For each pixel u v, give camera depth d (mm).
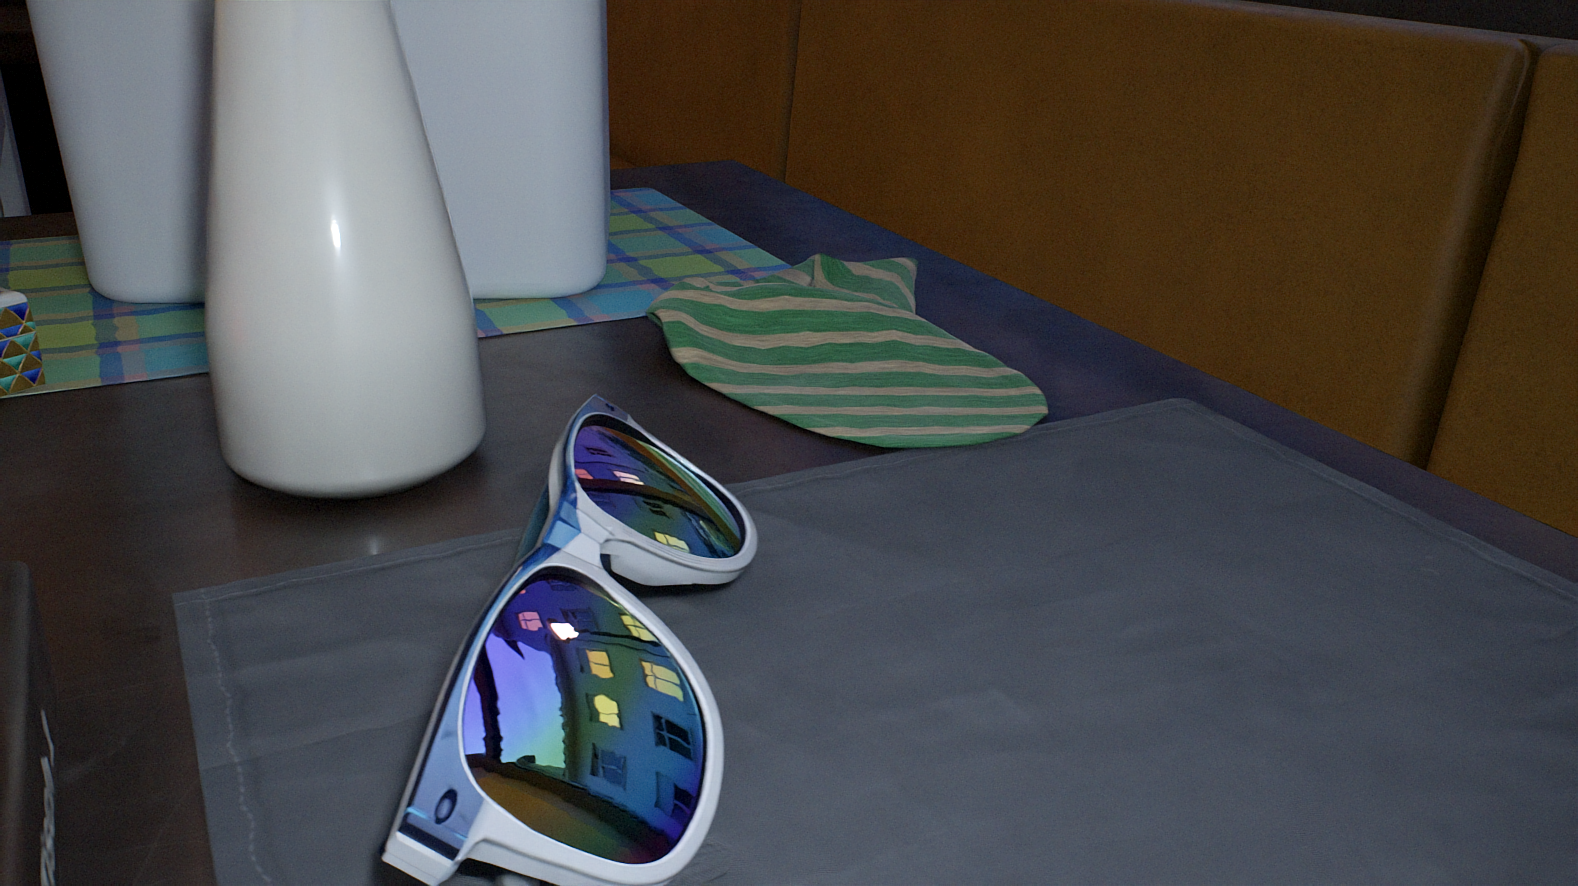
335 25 309
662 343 458
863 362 429
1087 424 395
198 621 287
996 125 1285
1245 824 230
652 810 216
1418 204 890
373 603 294
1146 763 246
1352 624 292
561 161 474
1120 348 461
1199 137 1059
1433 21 1155
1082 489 354
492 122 465
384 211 322
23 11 1328
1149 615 295
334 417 328
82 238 476
